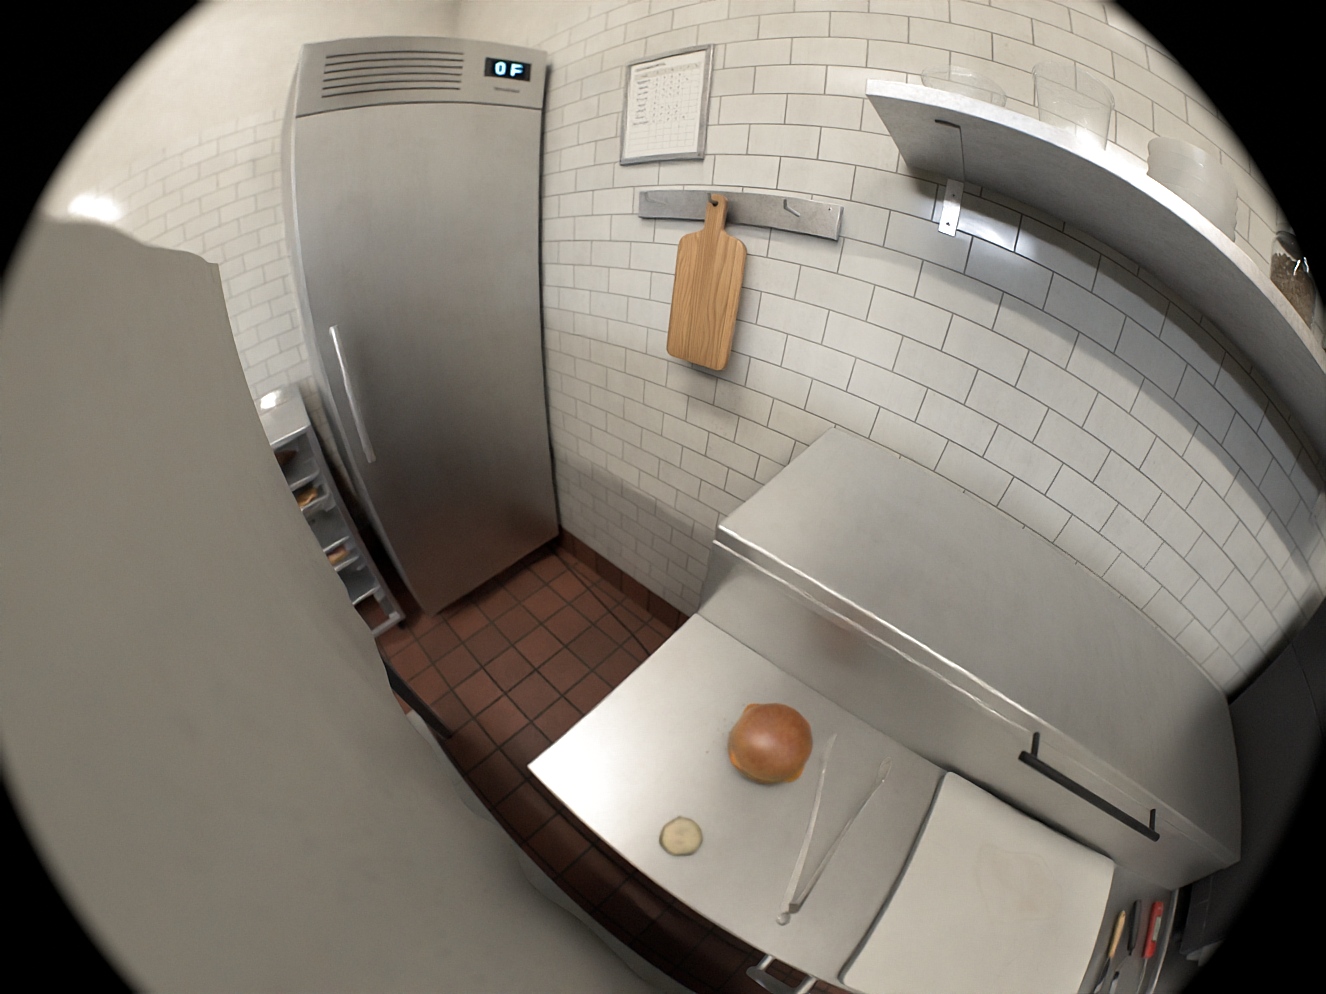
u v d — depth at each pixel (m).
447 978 0.078
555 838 0.952
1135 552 0.380
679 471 1.132
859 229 0.514
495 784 1.058
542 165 0.826
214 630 0.112
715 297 0.716
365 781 0.173
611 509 1.456
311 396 1.187
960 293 0.462
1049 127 0.103
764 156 0.525
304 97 0.237
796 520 0.470
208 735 0.064
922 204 0.414
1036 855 0.238
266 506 0.312
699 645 0.529
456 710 1.234
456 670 1.356
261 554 0.252
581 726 0.430
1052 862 0.219
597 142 0.694
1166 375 0.234
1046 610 0.369
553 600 1.660
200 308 0.171
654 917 0.782
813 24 0.264
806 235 0.582
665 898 0.831
